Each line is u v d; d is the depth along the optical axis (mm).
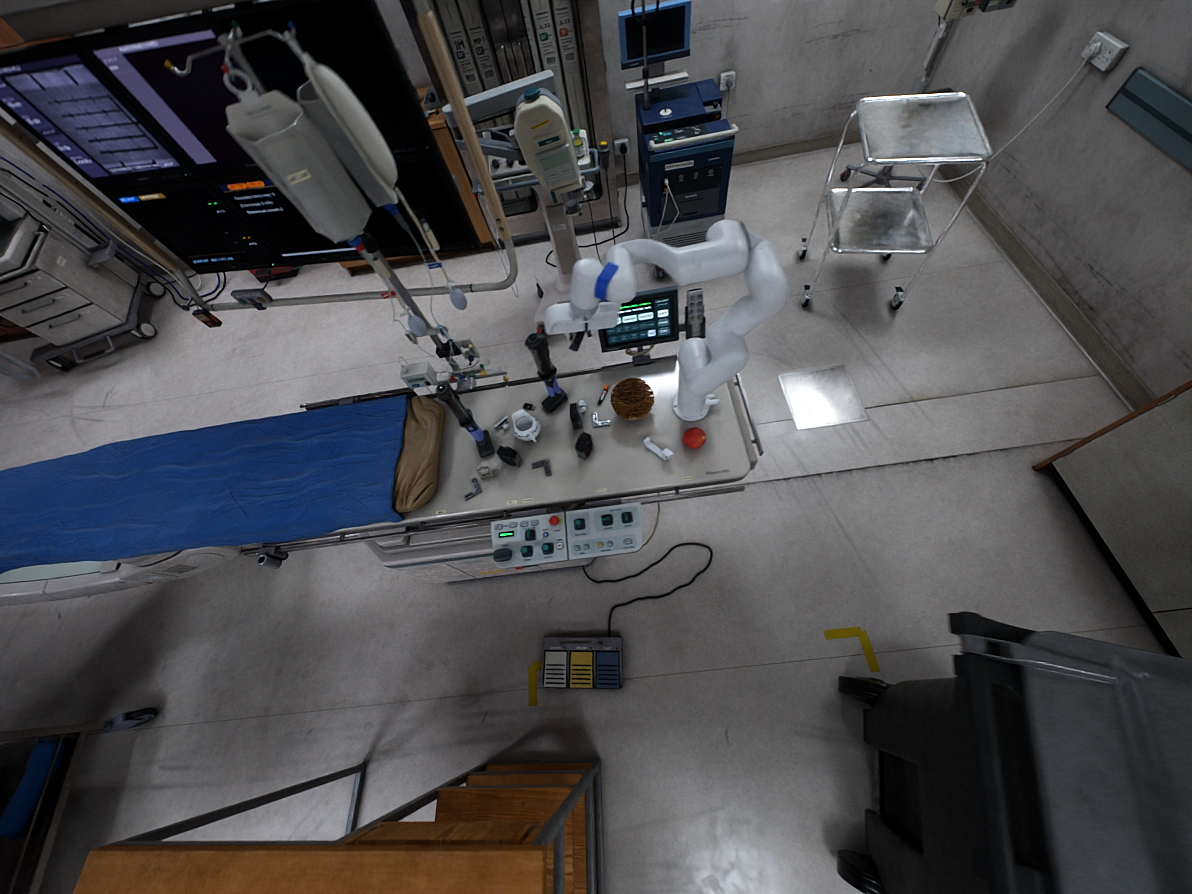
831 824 1536
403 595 2137
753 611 1892
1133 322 2030
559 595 2035
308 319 3220
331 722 1911
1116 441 1650
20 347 3546
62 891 1752
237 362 3103
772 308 1035
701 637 1871
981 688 812
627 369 1612
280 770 1850
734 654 1824
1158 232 1891
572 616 1983
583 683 1813
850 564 1928
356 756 1836
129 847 968
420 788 1752
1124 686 778
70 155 1442
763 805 1585
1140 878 677
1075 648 823
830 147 3327
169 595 2309
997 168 2598
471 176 2791
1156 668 782
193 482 1534
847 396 2318
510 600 2055
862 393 2316
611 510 1351
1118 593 1743
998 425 2135
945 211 2861
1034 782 761
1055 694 795
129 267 3672
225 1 1098
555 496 1409
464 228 1614
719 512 2118
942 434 2152
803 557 1968
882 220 2276
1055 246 2330
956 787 979
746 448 1420
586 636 1936
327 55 1166
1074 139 2164
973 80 2671
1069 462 1840
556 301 2715
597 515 1351
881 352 2420
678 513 2144
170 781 1887
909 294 2582
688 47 2176
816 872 1485
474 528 1625
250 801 1310
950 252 2691
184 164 1448
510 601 2053
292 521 1414
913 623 1790
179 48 1168
